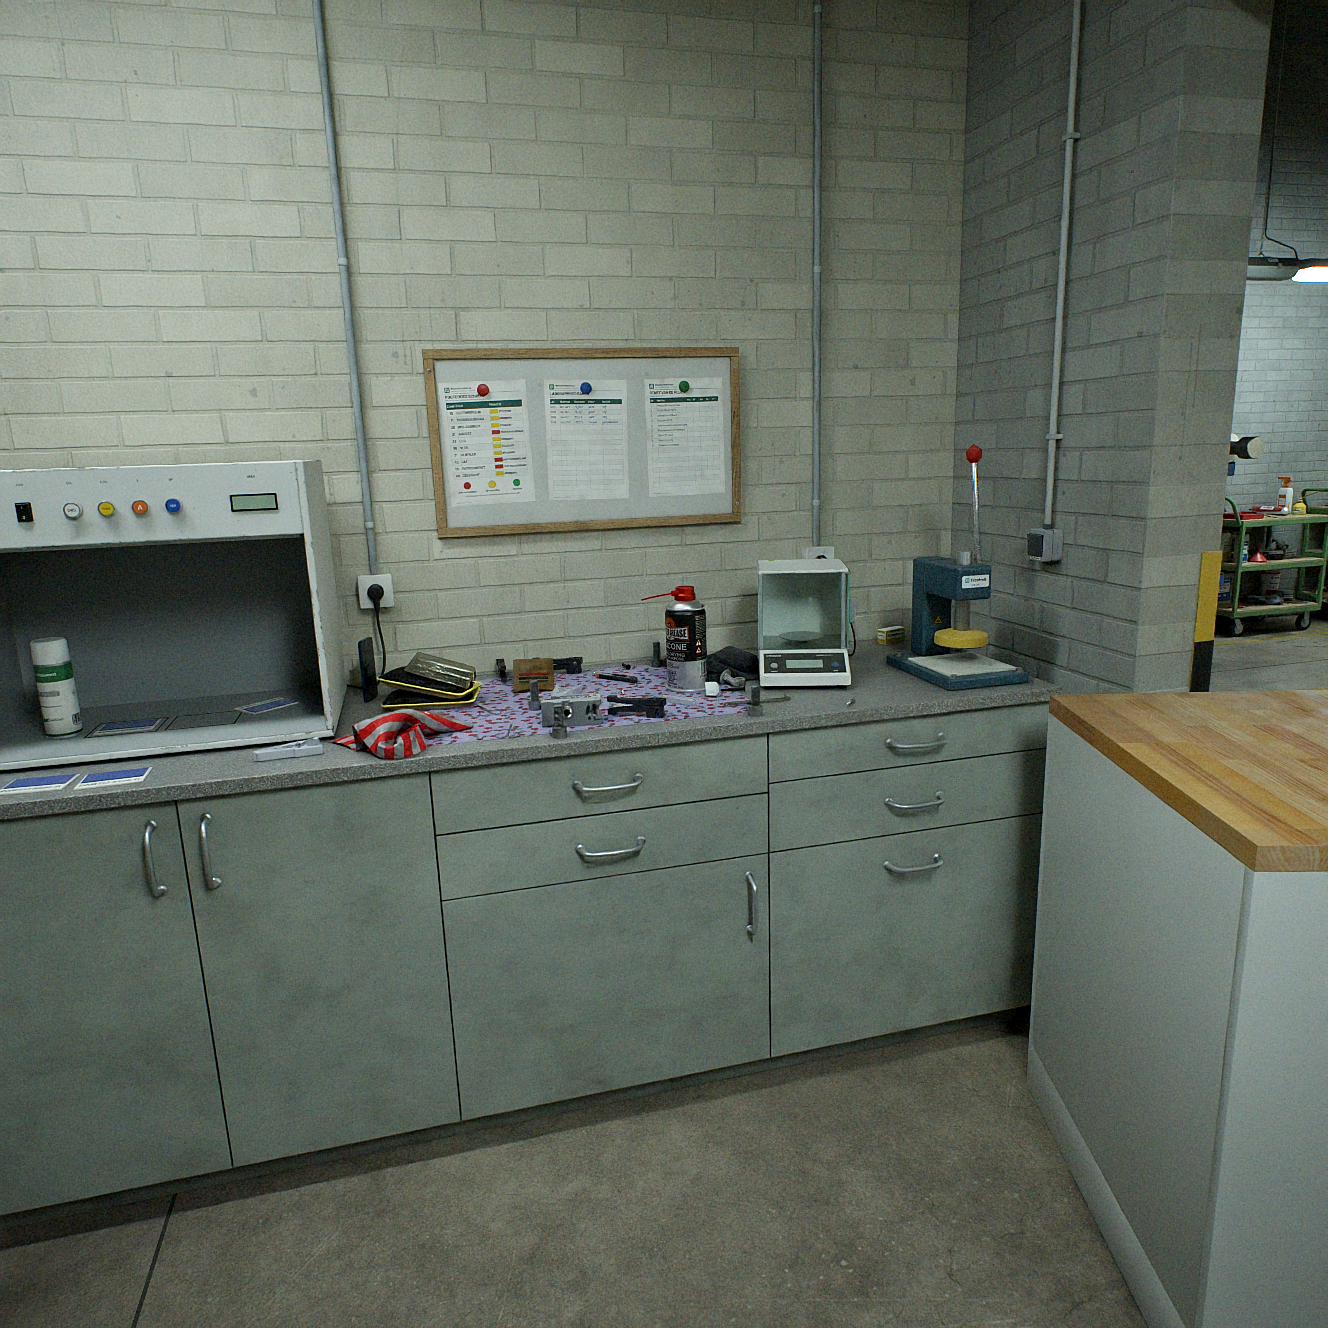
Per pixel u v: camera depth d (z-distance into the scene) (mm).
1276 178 6619
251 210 2099
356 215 2155
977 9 2392
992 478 2506
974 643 2193
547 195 2251
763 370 2476
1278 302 6834
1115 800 1649
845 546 2641
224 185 2076
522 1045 1988
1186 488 2002
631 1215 1831
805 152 2388
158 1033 1783
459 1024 1940
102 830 1683
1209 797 1383
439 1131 2051
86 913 1705
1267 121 6509
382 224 2173
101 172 2012
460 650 2421
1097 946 1741
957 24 2422
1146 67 1888
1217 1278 1368
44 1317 1653
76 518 1712
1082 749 1792
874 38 2375
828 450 2569
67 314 2049
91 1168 1803
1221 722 1736
